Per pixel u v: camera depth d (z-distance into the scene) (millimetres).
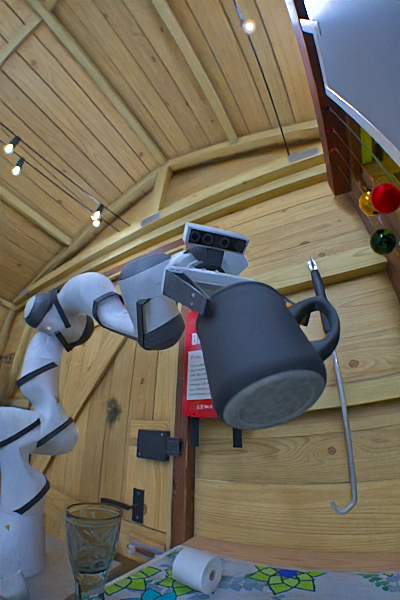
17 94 844
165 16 600
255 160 1113
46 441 494
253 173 888
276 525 446
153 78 899
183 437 612
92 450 793
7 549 338
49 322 602
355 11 168
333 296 625
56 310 611
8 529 363
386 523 348
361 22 171
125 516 595
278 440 537
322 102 462
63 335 644
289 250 761
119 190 1448
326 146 568
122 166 1332
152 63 830
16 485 414
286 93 816
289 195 868
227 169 1193
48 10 608
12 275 1609
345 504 404
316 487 449
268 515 465
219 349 162
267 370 133
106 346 966
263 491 496
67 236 1554
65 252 1565
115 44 765
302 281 644
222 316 179
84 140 1142
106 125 1121
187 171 1400
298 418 538
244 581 279
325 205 765
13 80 790
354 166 585
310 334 614
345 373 529
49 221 1425
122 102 1030
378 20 146
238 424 160
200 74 795
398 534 326
